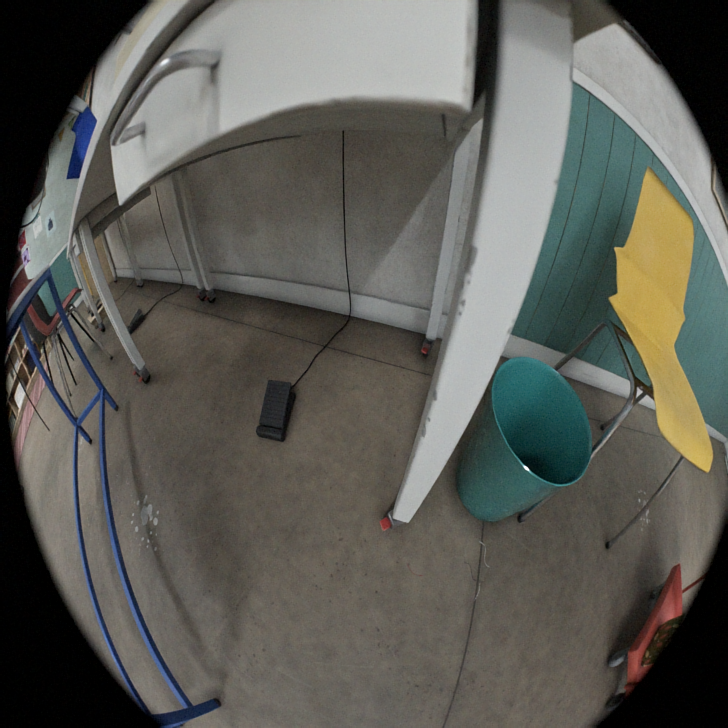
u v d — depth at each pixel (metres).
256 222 0.851
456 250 0.723
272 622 0.327
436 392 0.181
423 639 0.330
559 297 0.666
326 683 0.248
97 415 0.522
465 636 0.323
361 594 0.401
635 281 0.329
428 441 0.225
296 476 0.572
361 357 0.859
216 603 0.317
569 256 0.570
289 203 0.771
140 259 1.255
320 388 0.762
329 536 0.483
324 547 0.465
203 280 0.980
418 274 0.819
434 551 0.467
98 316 0.834
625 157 0.272
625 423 0.656
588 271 0.563
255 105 0.066
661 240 0.231
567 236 0.538
